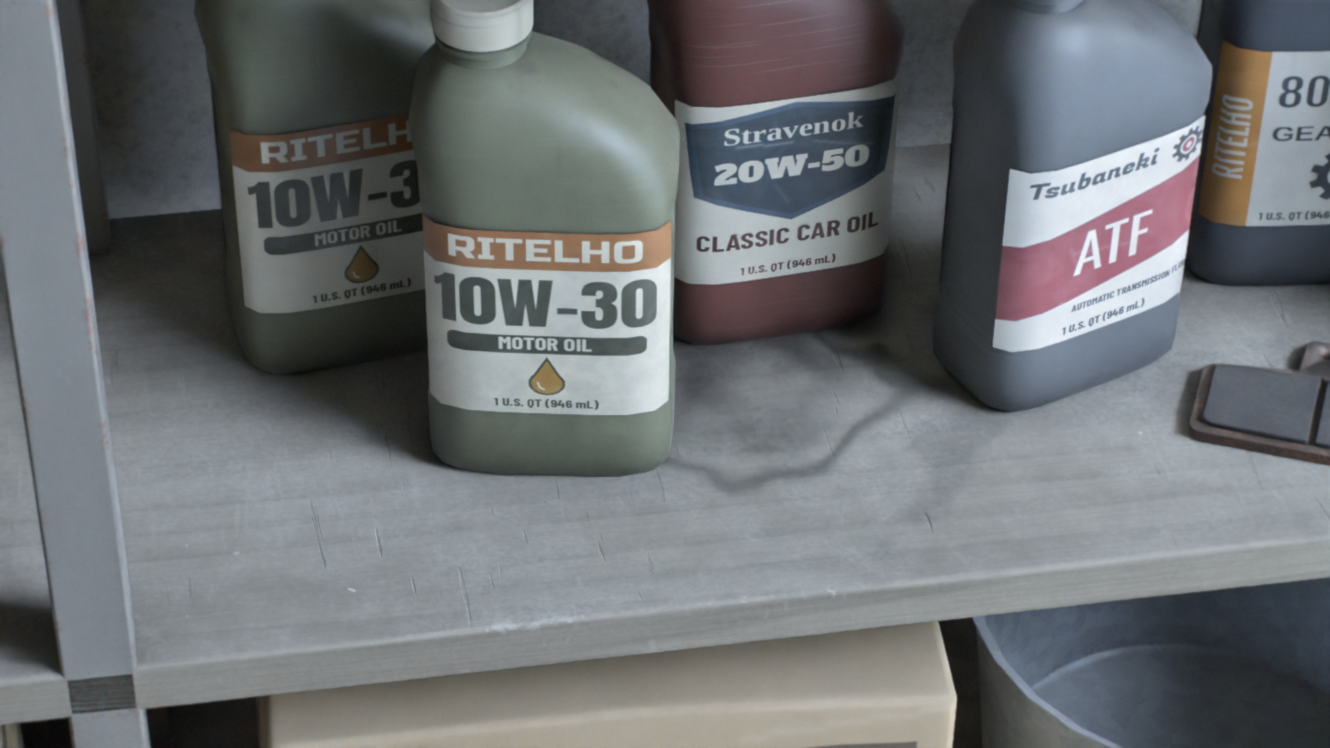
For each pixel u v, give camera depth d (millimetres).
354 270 1384
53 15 1076
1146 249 1373
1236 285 1471
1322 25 1380
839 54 1347
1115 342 1398
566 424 1340
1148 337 1408
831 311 1434
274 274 1374
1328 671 1707
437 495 1351
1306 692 1715
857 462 1371
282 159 1338
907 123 1602
